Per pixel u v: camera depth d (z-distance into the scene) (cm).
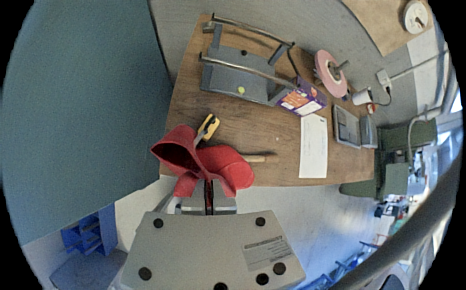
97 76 22.2
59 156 11.8
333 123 50.1
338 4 24.4
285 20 42.1
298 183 41.7
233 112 39.5
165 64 81.3
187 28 52.4
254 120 40.7
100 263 47.7
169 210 92.4
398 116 65.0
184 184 18.7
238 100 40.4
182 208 7.5
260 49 45.7
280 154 41.3
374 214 193.4
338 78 37.8
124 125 42.9
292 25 43.5
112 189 35.3
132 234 89.9
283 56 48.1
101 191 28.4
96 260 47.2
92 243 53.3
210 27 39.7
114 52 26.3
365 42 32.1
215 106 38.4
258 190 125.8
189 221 6.5
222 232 6.0
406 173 43.4
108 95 29.5
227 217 7.1
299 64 49.9
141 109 56.5
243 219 7.0
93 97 22.6
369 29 23.9
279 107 43.6
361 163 55.4
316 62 38.8
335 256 143.3
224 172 32.3
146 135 67.7
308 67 51.4
